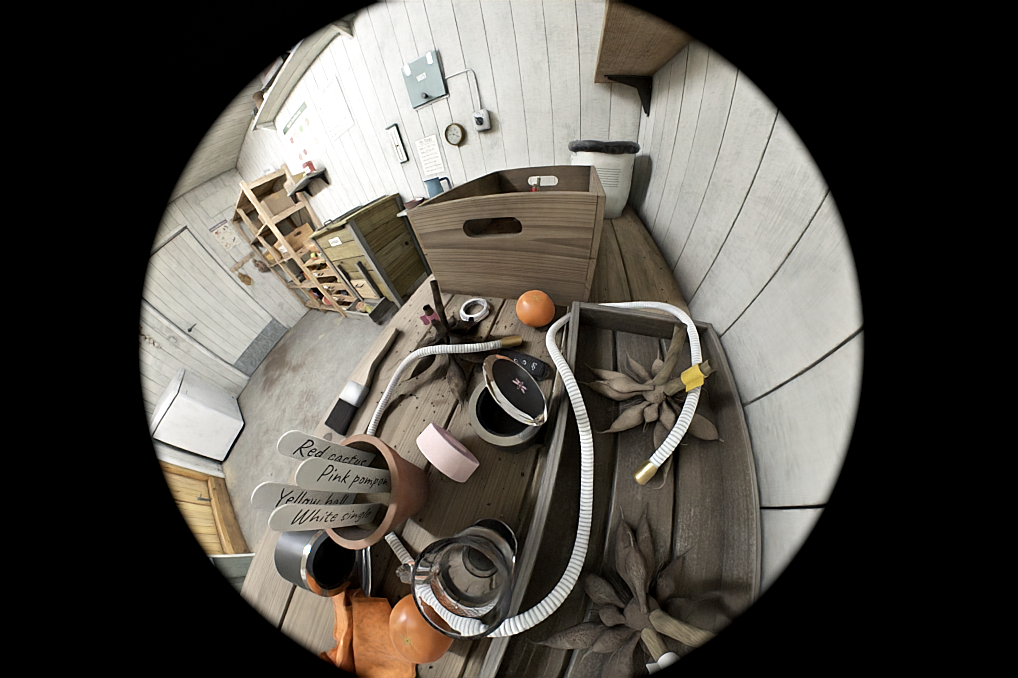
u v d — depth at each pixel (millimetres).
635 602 72
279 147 811
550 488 141
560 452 159
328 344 1774
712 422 167
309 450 100
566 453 189
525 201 220
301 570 80
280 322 2088
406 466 160
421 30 321
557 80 452
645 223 552
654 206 466
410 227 1264
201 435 774
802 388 80
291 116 616
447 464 155
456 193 378
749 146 105
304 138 767
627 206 685
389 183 1038
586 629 70
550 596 88
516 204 227
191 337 988
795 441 75
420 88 542
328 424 246
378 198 1041
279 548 90
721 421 155
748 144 106
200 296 1037
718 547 90
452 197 370
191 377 915
